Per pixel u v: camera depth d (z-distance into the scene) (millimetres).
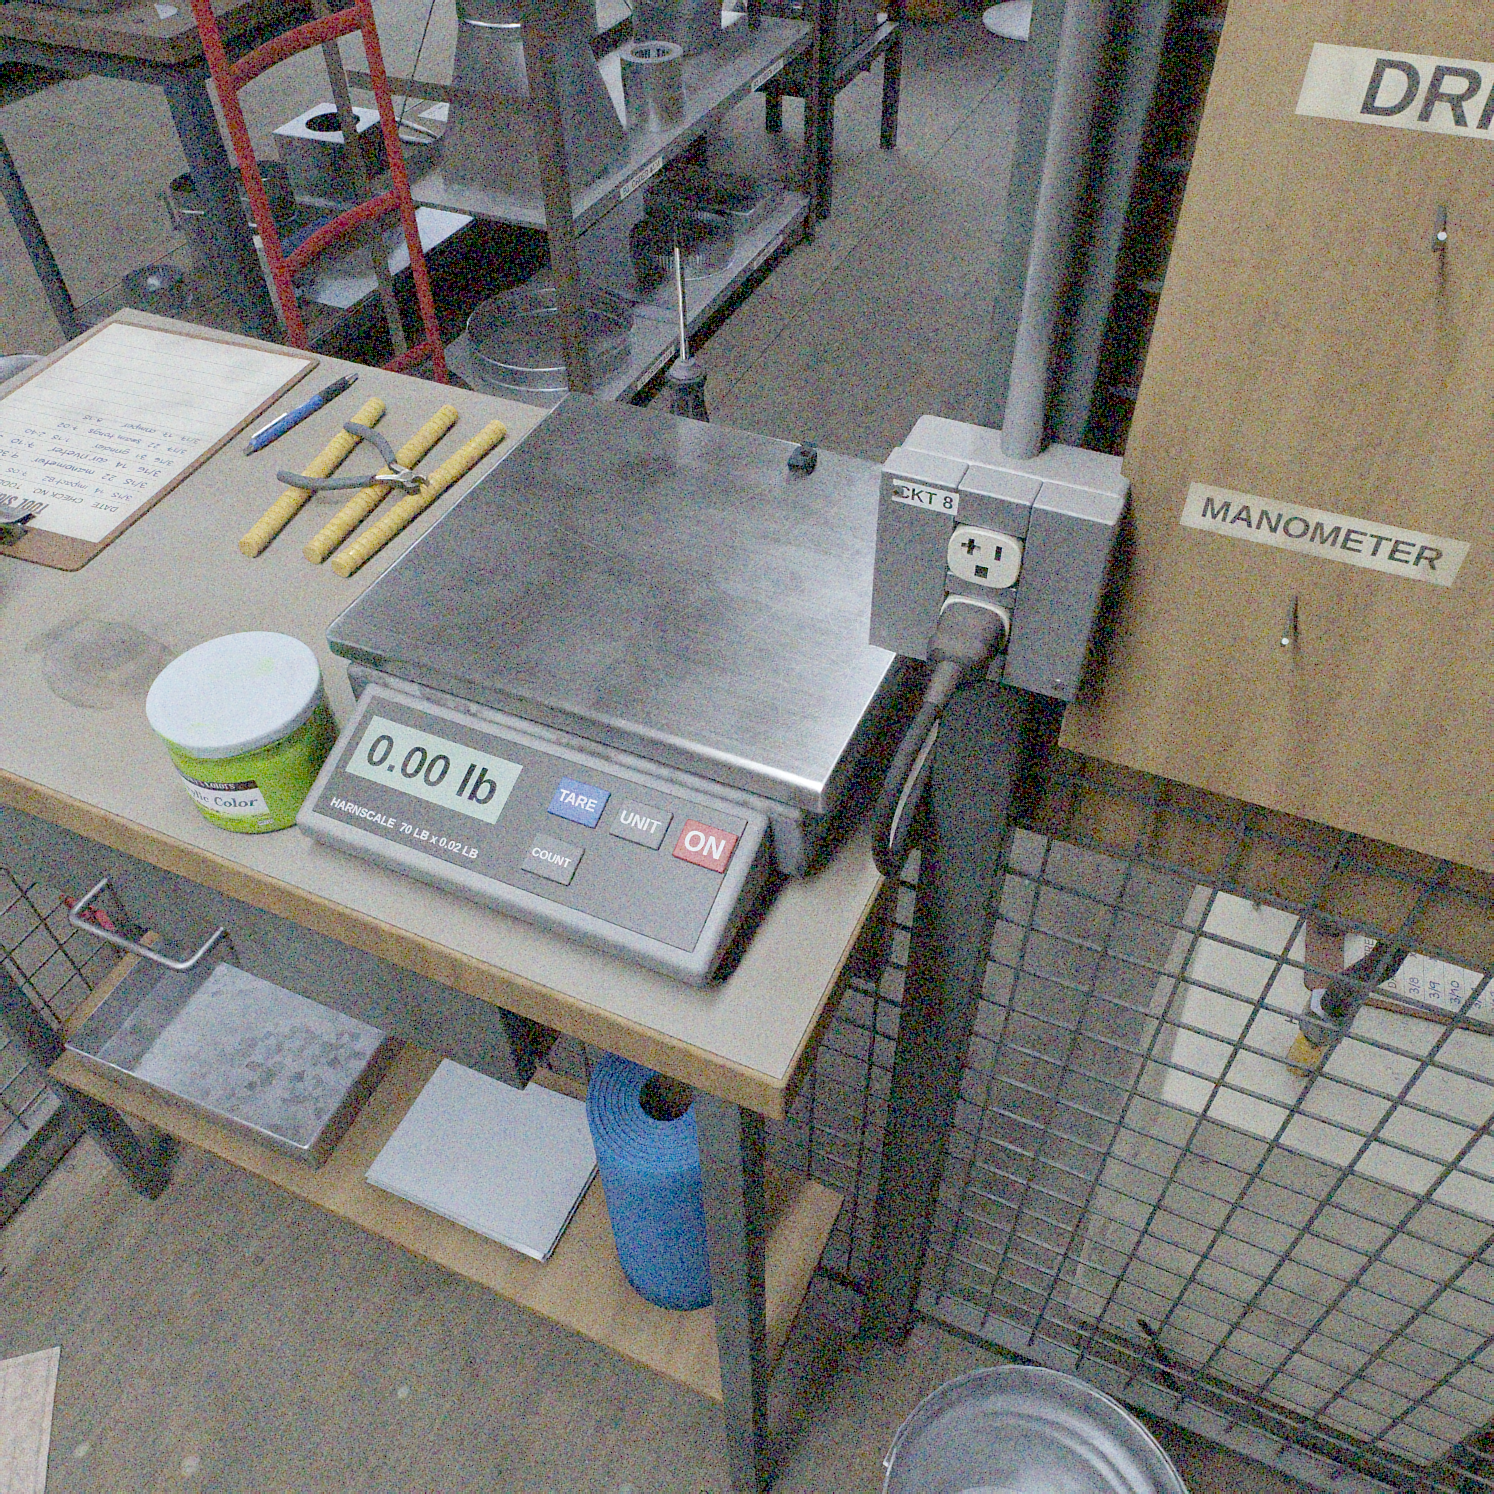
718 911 649
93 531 951
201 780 715
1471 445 480
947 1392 1149
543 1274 1166
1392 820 613
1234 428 514
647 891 659
